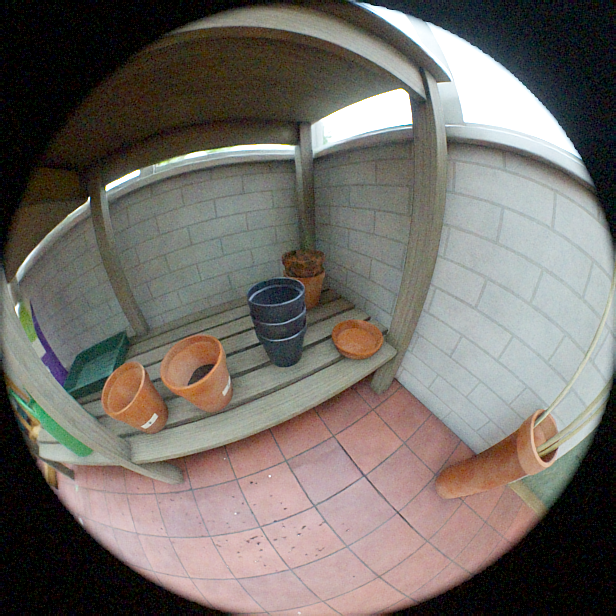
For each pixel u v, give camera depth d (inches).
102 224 9.82
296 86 7.49
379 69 2.69
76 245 9.47
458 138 5.77
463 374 13.17
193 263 23.05
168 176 14.06
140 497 6.33
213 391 10.32
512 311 7.88
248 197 22.44
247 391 13.50
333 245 26.64
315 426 18.34
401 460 13.52
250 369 15.67
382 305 21.76
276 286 14.94
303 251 23.19
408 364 20.19
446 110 5.24
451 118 5.50
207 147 13.29
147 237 17.26
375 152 13.62
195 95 5.30
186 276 23.31
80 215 7.70
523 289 6.65
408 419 17.58
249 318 21.95
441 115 4.87
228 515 8.72
